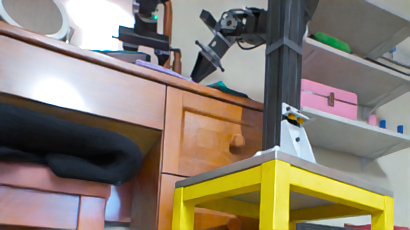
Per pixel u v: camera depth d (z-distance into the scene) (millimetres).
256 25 1123
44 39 812
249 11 1111
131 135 964
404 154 1984
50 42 817
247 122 1033
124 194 1268
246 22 1131
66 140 582
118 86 881
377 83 1666
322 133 1565
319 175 652
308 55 1477
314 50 1445
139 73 898
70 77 837
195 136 960
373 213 810
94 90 857
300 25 866
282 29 835
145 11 969
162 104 925
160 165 928
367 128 1505
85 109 844
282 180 584
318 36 1430
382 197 789
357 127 1494
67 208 635
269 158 589
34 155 585
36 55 812
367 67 1547
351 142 1655
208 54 1182
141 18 981
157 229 895
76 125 582
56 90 822
